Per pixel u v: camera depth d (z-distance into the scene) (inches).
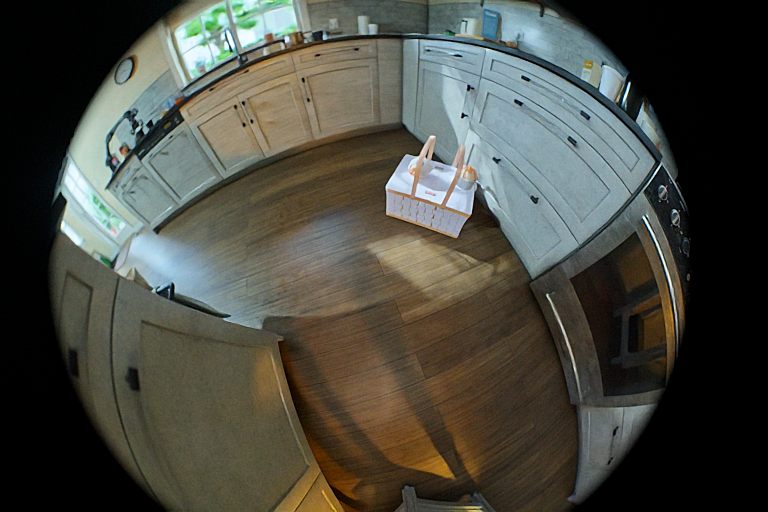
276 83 31.92
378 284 33.80
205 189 48.67
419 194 32.44
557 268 21.06
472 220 38.91
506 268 33.11
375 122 53.25
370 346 29.04
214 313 20.56
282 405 19.31
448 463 18.00
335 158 52.76
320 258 37.02
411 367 26.99
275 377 21.36
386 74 38.46
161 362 6.72
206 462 4.79
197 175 42.99
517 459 14.90
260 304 33.34
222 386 11.81
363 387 26.04
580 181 13.49
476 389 23.94
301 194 46.21
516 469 13.55
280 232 40.94
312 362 28.22
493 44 11.64
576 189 14.66
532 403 20.31
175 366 7.87
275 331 30.85
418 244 36.94
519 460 14.61
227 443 8.06
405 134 57.94
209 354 12.22
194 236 44.34
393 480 17.39
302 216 42.54
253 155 48.34
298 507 7.48
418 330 29.63
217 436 7.68
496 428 19.74
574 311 18.17
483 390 23.64
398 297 32.46
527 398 21.08
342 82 38.25
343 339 29.81
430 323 29.97
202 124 30.93
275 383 20.62
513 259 33.85
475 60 17.77
